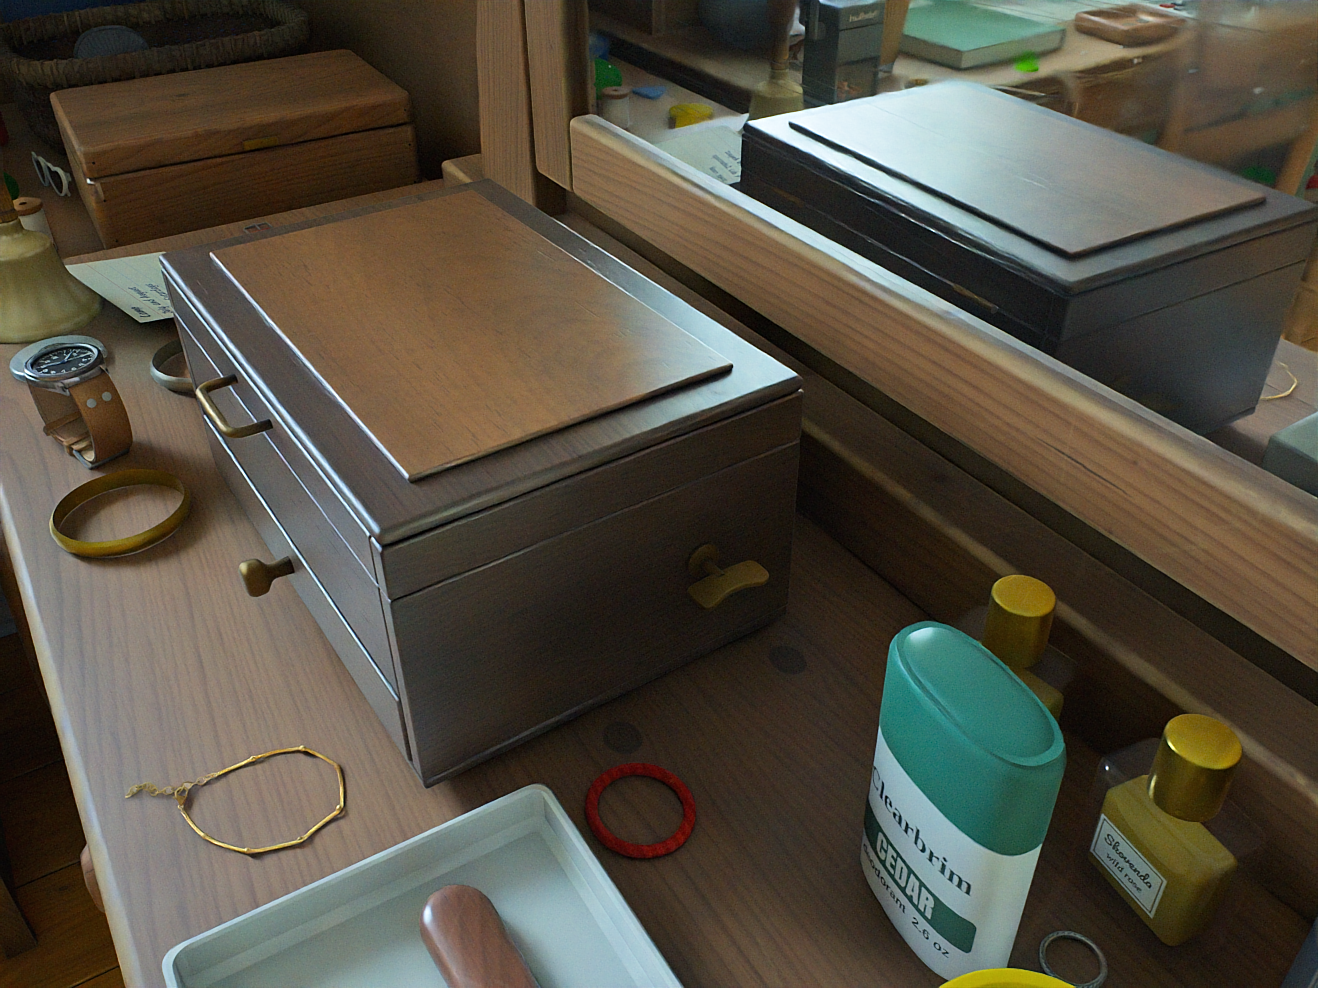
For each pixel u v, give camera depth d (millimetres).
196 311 521
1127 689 440
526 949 395
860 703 493
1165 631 447
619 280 527
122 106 1037
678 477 441
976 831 337
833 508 574
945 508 514
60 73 1124
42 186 1154
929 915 372
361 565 408
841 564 569
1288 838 397
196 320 523
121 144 961
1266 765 396
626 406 436
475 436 415
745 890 418
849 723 483
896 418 725
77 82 1132
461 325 485
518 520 405
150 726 485
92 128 987
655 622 475
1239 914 408
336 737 480
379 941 398
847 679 504
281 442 453
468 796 454
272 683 506
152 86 1087
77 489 612
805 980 389
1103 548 611
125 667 515
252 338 484
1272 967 391
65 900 1343
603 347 468
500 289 513
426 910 393
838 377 764
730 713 489
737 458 455
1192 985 386
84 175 963
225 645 526
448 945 382
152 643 527
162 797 455
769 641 525
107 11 1303
